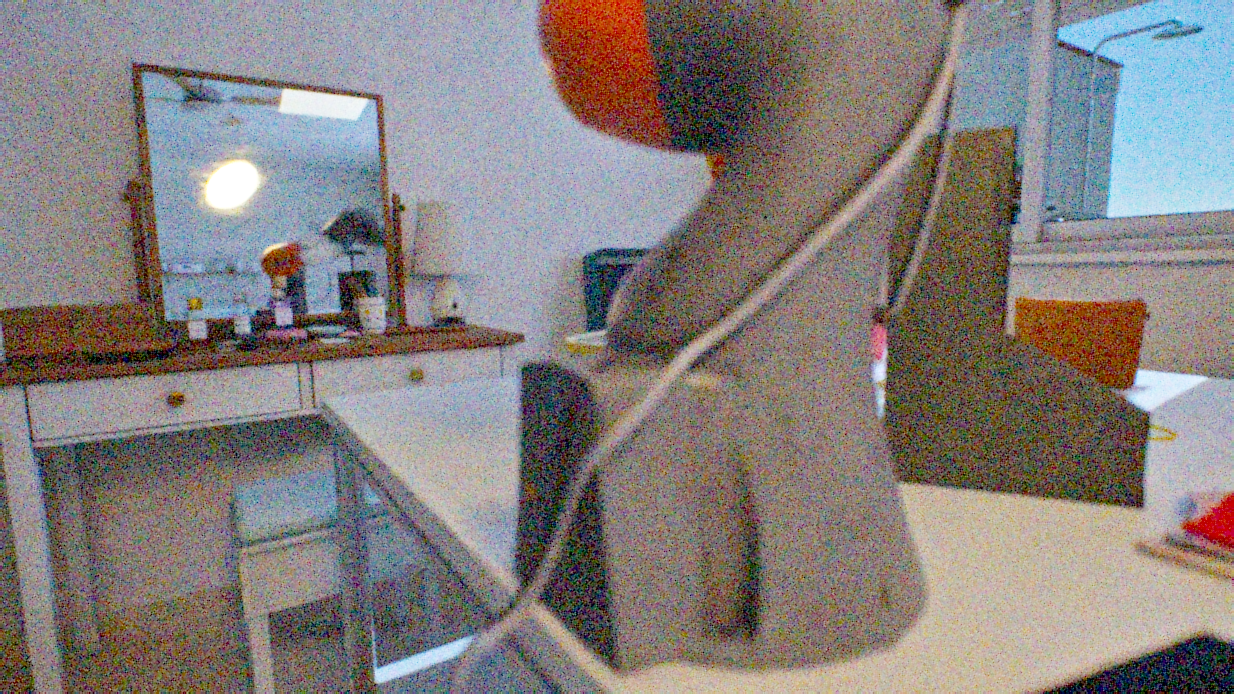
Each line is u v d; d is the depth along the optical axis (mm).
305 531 1241
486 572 435
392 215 1889
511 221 2094
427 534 553
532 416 369
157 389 1257
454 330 1729
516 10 2037
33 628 1188
